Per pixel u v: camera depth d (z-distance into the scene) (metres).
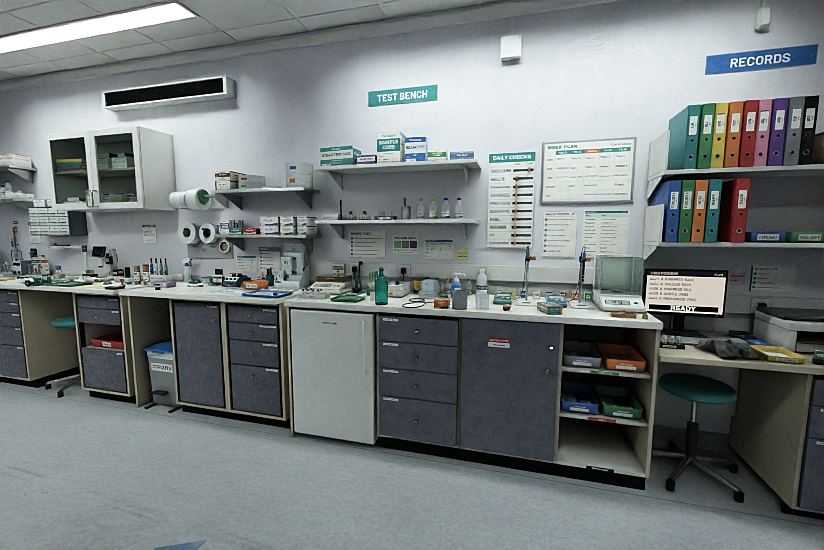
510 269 2.569
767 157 1.928
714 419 2.374
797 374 1.787
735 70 2.151
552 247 2.519
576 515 1.835
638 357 2.074
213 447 2.409
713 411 2.317
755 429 2.087
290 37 2.867
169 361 2.890
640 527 1.761
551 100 2.428
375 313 2.330
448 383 2.174
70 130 3.571
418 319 2.181
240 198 3.123
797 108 1.861
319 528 1.752
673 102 2.251
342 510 1.865
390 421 2.301
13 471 2.165
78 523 1.780
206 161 3.194
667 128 2.274
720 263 2.275
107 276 3.388
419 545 1.658
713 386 2.048
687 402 2.351
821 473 1.733
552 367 2.006
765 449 1.997
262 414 2.632
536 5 2.362
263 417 2.692
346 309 2.293
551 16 2.377
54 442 2.463
